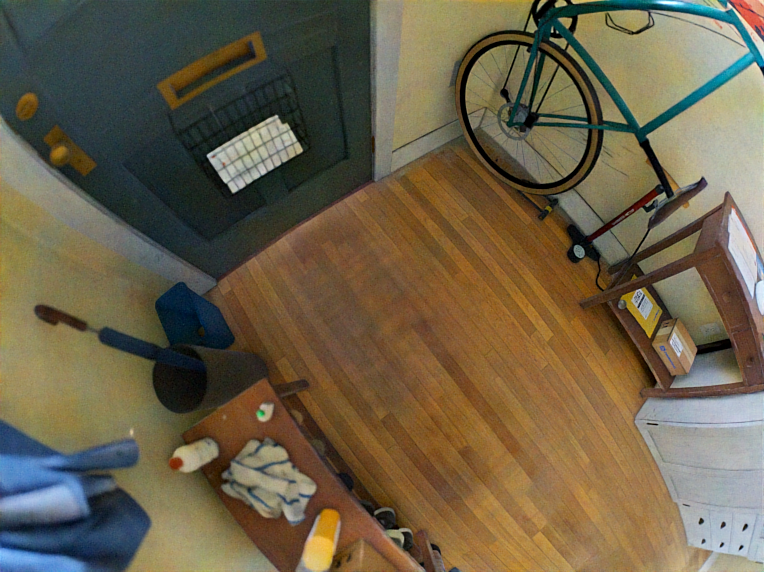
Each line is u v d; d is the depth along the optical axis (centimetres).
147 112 49.2
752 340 43.7
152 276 92.4
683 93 54.7
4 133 19.7
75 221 51.5
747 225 52.0
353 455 103.7
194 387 85.3
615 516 89.1
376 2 58.5
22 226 38.3
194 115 60.3
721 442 52.0
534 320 122.1
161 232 81.0
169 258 89.9
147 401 62.2
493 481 100.0
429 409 110.0
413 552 80.9
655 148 78.6
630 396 109.8
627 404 108.6
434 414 109.4
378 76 83.6
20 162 28.2
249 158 77.3
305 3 50.9
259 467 58.3
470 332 120.1
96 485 24.9
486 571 85.0
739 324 49.0
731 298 50.7
